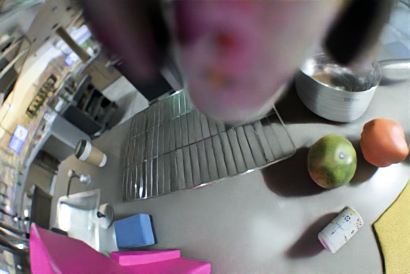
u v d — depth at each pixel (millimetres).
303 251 157
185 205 278
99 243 302
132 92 2750
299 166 229
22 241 94
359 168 173
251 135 298
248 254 190
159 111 425
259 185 244
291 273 144
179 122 400
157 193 291
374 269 65
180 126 359
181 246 236
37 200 921
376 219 115
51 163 2798
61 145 2355
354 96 162
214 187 275
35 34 1462
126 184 369
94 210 640
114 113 2661
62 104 1941
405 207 80
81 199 466
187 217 264
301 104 282
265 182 242
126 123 517
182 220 264
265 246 187
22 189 1848
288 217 196
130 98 2652
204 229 240
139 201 325
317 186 199
